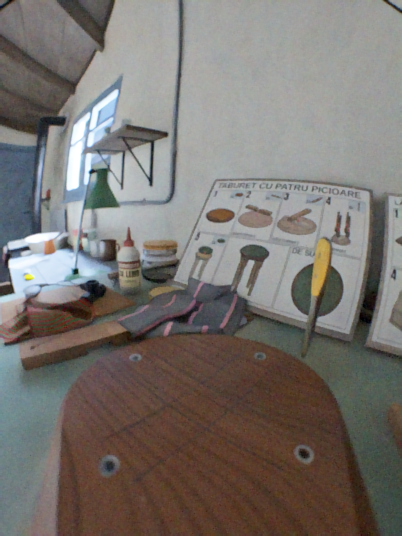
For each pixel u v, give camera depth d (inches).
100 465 4.64
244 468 4.80
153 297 18.52
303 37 16.57
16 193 97.86
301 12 16.48
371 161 15.58
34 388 8.12
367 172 16.20
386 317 11.38
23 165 95.76
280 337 14.61
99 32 40.78
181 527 3.69
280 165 22.58
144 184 38.15
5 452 5.64
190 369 9.90
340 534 3.79
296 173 21.61
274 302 16.88
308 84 17.25
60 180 72.74
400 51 13.23
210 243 22.49
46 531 3.82
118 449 5.25
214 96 25.60
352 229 15.05
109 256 40.64
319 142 18.88
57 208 77.58
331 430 5.69
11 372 8.72
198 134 28.83
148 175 37.09
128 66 37.02
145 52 32.61
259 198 21.19
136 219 41.21
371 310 14.73
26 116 78.30
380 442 6.12
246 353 11.13
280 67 18.52
